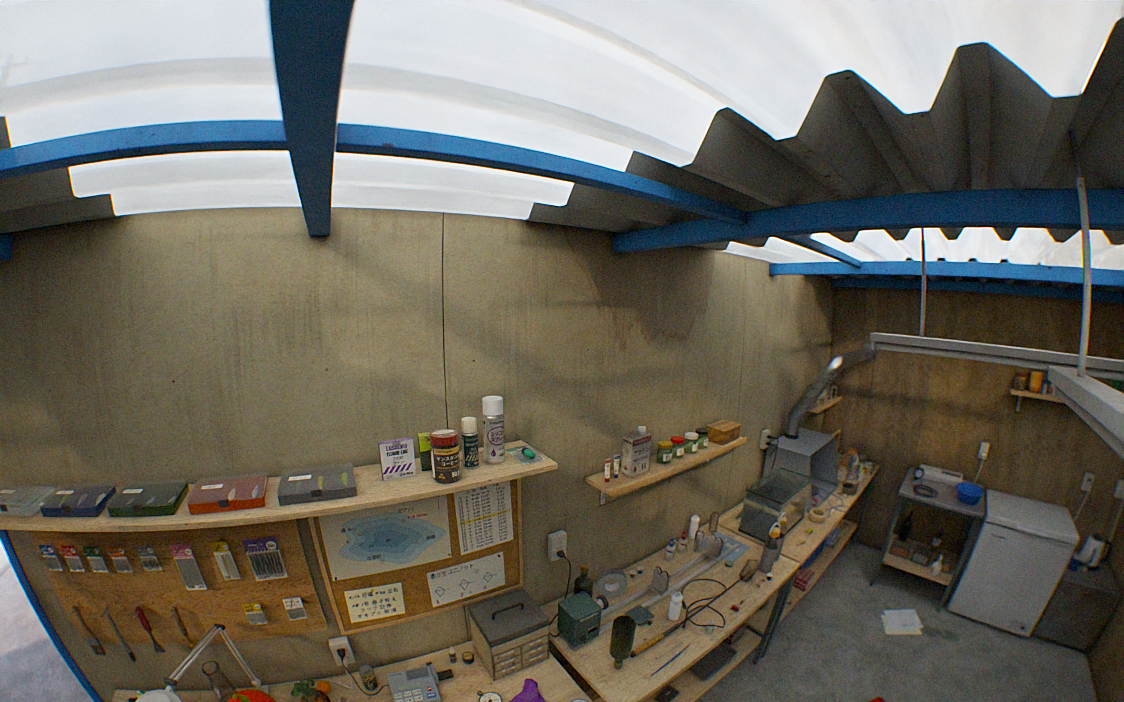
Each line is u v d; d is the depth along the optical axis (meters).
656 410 1.692
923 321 0.974
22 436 0.476
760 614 1.855
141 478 0.716
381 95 0.507
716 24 0.305
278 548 0.900
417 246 1.097
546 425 1.394
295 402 0.958
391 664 1.136
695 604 1.405
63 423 0.570
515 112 0.481
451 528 1.223
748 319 2.041
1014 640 0.865
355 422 1.052
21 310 0.471
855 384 2.692
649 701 1.377
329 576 1.014
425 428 1.165
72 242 0.558
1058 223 0.288
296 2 0.155
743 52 0.339
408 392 1.128
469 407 1.234
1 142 0.180
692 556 1.759
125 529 0.533
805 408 2.256
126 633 0.608
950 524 1.836
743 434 2.149
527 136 0.661
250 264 0.860
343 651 1.001
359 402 1.054
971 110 0.318
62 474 0.559
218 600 0.811
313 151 0.399
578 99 0.484
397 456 0.994
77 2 0.118
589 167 0.674
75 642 0.487
